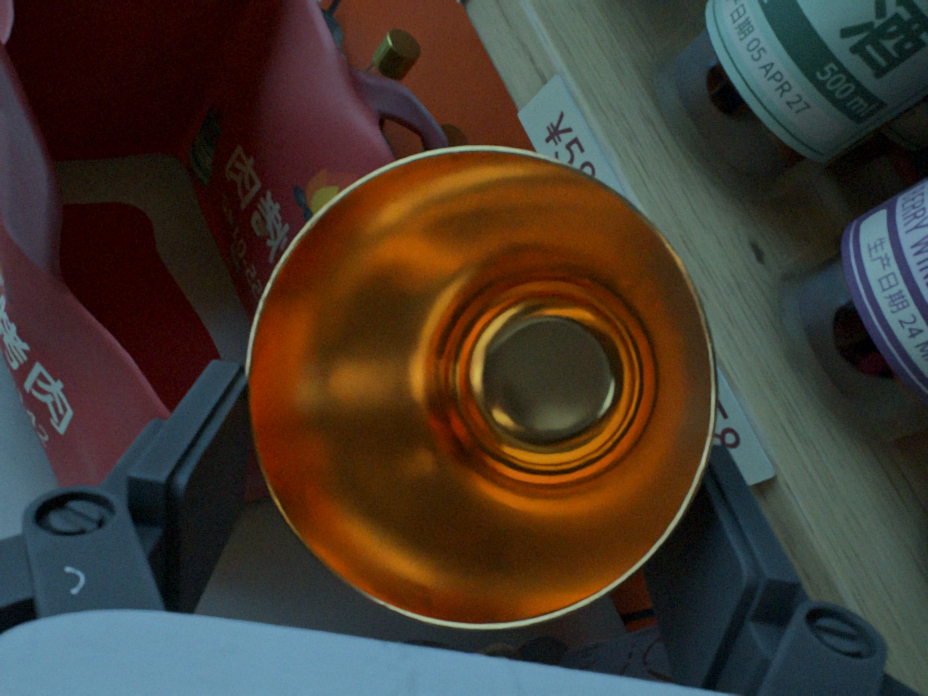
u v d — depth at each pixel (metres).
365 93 0.442
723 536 0.119
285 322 0.142
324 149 0.449
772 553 0.112
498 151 0.124
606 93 0.273
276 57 0.460
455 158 0.128
